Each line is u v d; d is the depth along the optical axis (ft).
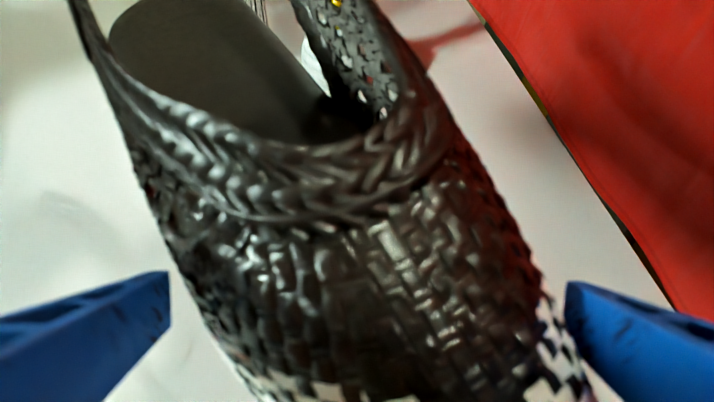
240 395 0.943
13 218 1.152
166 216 0.304
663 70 1.042
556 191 1.308
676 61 1.007
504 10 1.655
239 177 0.255
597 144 1.282
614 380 0.263
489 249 0.269
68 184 1.223
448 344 0.245
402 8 1.800
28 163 1.256
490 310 0.255
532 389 0.245
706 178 1.003
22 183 1.216
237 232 0.264
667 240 1.125
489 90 1.545
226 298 0.277
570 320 0.319
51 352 0.200
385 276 0.250
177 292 1.065
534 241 1.205
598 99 1.255
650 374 0.232
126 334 0.267
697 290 1.052
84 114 1.375
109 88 0.310
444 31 1.727
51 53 1.527
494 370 0.244
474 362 0.244
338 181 0.254
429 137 0.274
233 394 0.943
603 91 1.232
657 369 0.226
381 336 0.244
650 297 1.129
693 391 0.203
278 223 0.248
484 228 0.272
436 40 1.691
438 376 0.241
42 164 1.256
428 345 0.243
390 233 0.257
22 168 1.244
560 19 1.376
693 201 1.042
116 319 0.255
